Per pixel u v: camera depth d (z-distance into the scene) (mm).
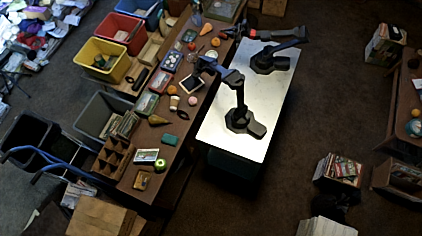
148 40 2229
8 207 2298
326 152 2317
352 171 1826
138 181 1537
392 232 1973
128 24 2281
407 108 1961
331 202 1840
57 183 2375
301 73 2700
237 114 1532
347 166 1845
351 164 1848
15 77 2945
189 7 2392
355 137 2355
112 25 2312
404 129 1888
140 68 2197
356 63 2707
